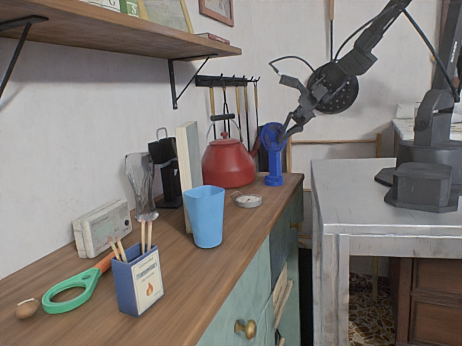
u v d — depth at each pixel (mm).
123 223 625
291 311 1131
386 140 1530
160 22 840
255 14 1623
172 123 978
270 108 1708
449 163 604
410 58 1416
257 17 1623
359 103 1537
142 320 387
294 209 902
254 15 1626
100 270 493
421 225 469
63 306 411
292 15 1558
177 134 583
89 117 682
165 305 412
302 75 1606
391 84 1467
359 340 1379
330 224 495
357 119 1557
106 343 354
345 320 528
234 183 891
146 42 648
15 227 542
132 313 394
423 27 1371
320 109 1560
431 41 1372
